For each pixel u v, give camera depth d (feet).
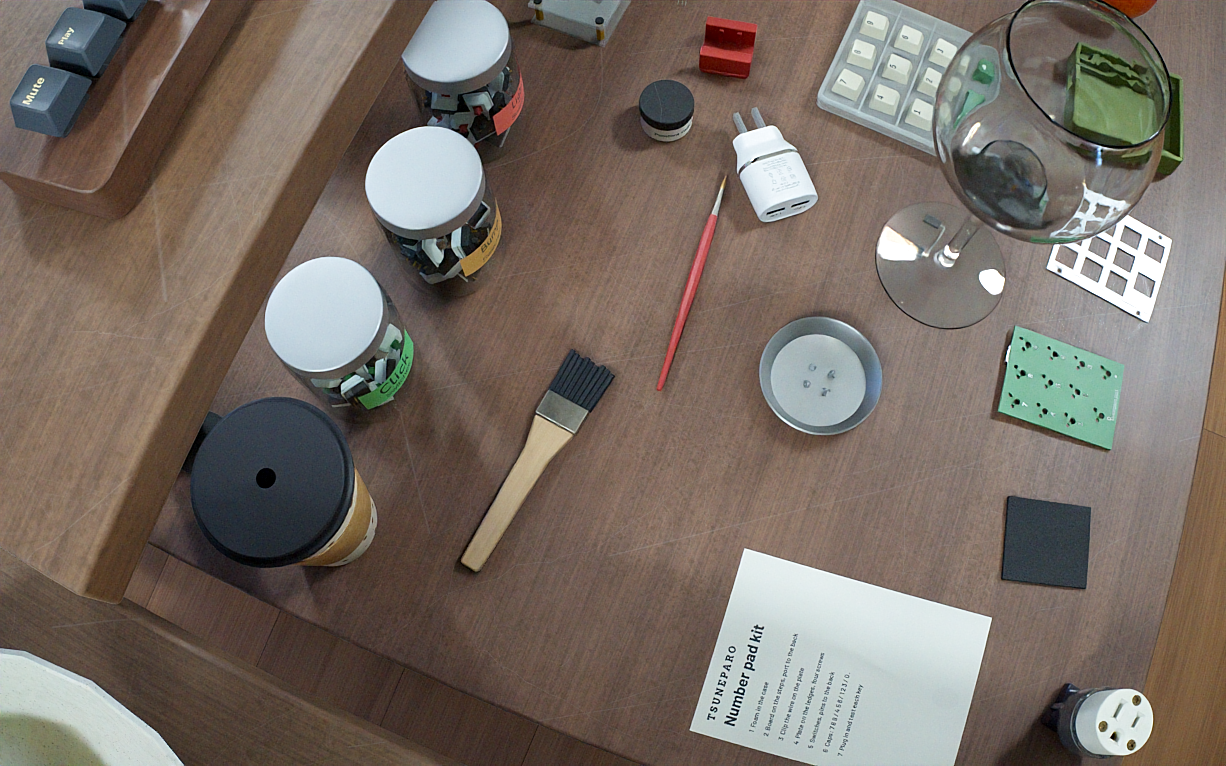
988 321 1.936
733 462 1.862
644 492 1.849
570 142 2.094
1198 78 2.126
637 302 1.971
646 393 1.910
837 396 1.886
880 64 2.141
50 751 1.142
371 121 2.130
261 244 0.810
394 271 2.010
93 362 0.765
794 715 1.707
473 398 1.918
